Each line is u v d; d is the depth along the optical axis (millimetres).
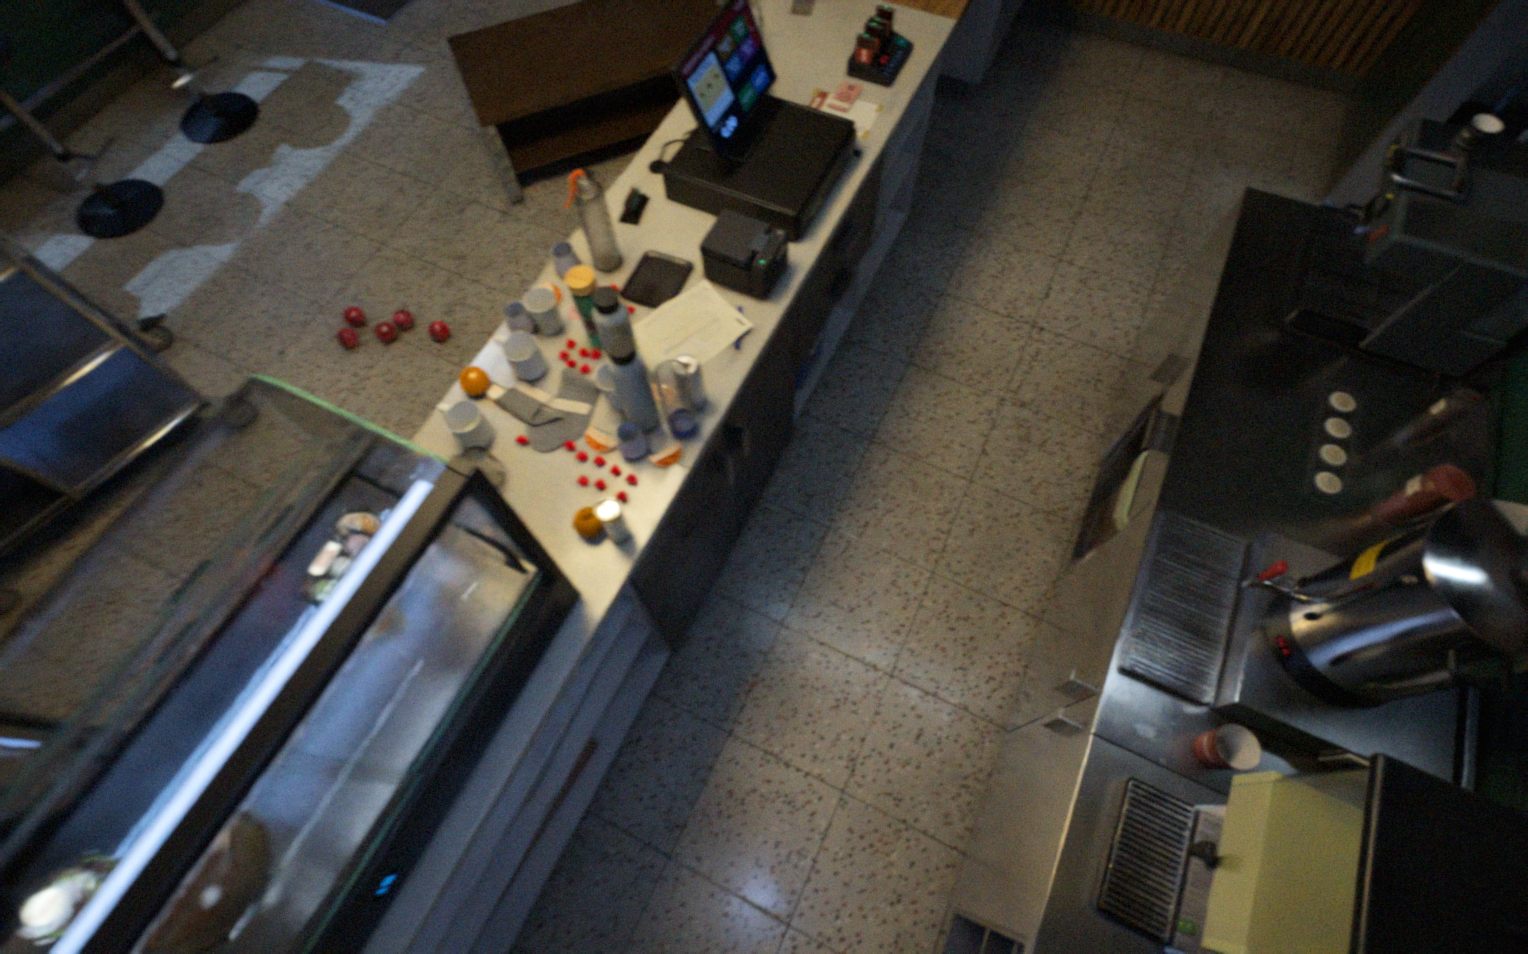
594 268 1975
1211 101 3603
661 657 2338
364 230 3348
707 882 2158
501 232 3324
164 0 3806
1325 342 1877
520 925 2018
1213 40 3639
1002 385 2903
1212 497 1694
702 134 1849
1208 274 2129
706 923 2112
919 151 2875
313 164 3546
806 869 2168
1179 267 3149
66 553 2669
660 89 3491
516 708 1468
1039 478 2719
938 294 3111
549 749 1707
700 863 2181
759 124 2049
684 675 2428
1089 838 1388
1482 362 1762
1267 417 1784
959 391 2895
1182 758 1447
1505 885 809
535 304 1840
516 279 3199
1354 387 1816
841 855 2183
